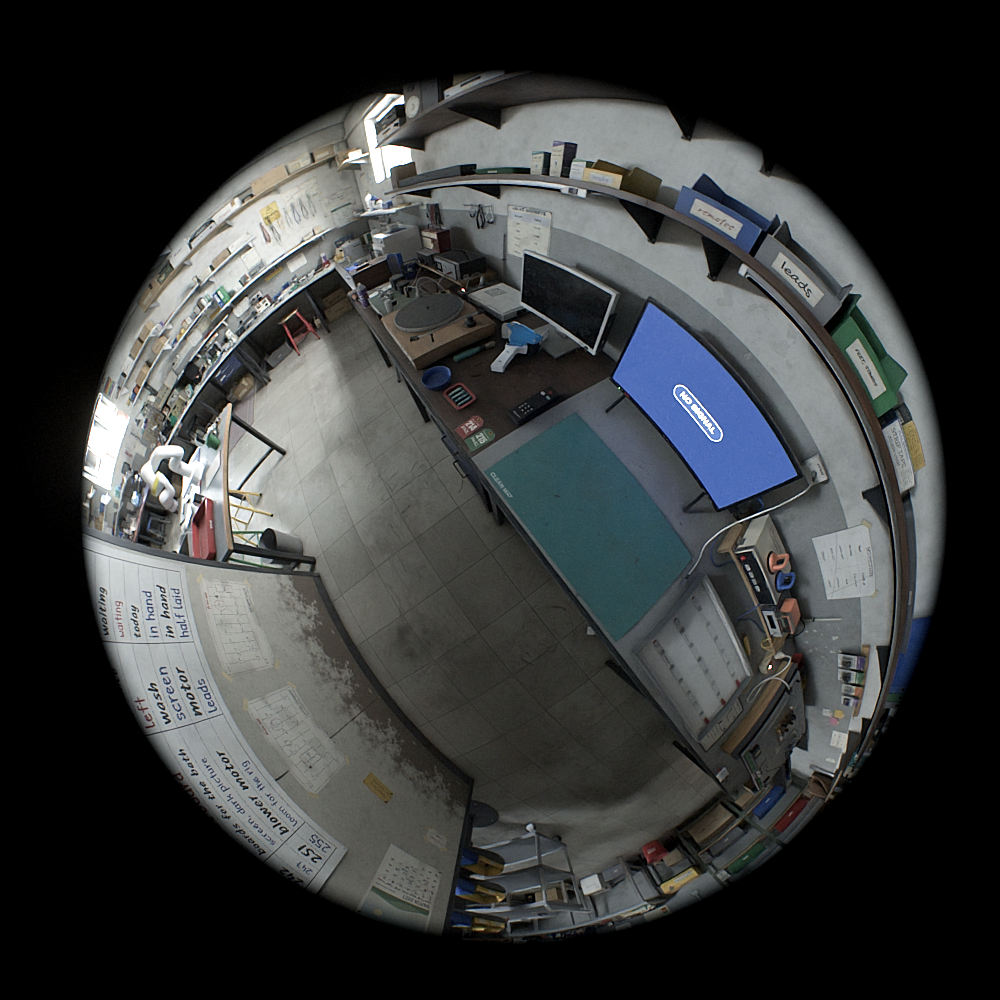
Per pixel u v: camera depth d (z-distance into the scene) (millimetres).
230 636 419
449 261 771
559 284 568
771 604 442
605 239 427
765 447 354
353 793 365
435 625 1273
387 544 1384
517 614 1307
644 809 794
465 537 1412
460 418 705
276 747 279
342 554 1352
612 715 1129
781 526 500
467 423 699
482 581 1350
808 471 330
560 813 853
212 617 372
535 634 1279
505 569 1371
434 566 1362
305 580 1129
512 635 1274
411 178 366
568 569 598
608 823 769
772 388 349
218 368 1036
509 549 1401
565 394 740
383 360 1786
